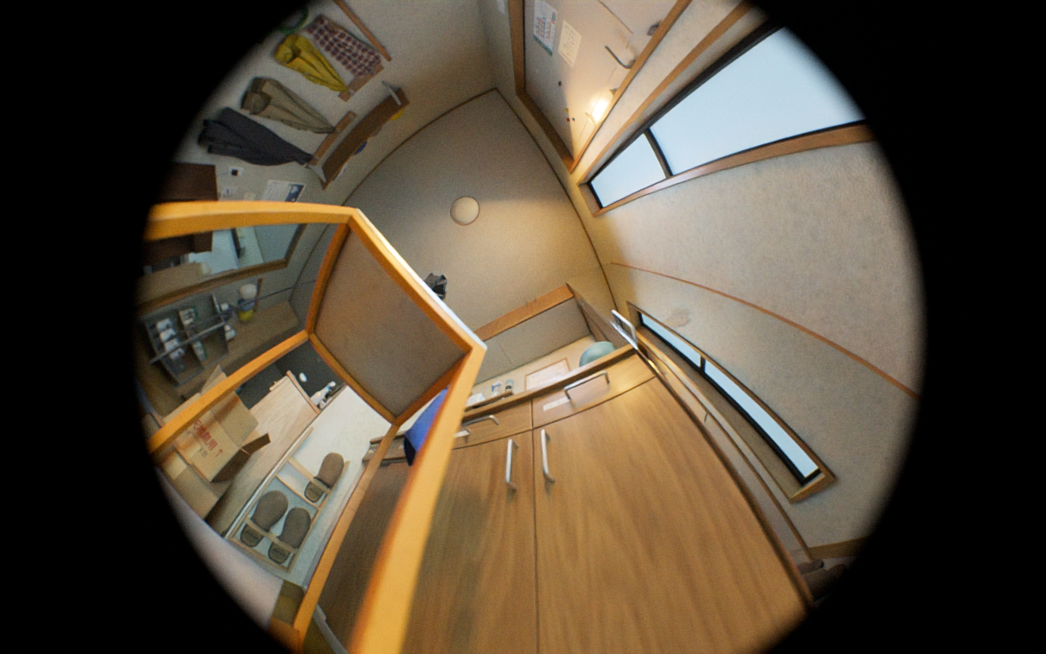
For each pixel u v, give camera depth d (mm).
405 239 1686
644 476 230
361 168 1132
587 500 242
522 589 131
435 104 912
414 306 373
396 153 1249
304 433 427
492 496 319
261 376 1947
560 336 1457
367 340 405
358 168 1100
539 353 1514
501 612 96
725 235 362
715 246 426
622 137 506
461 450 484
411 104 771
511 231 1711
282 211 106
